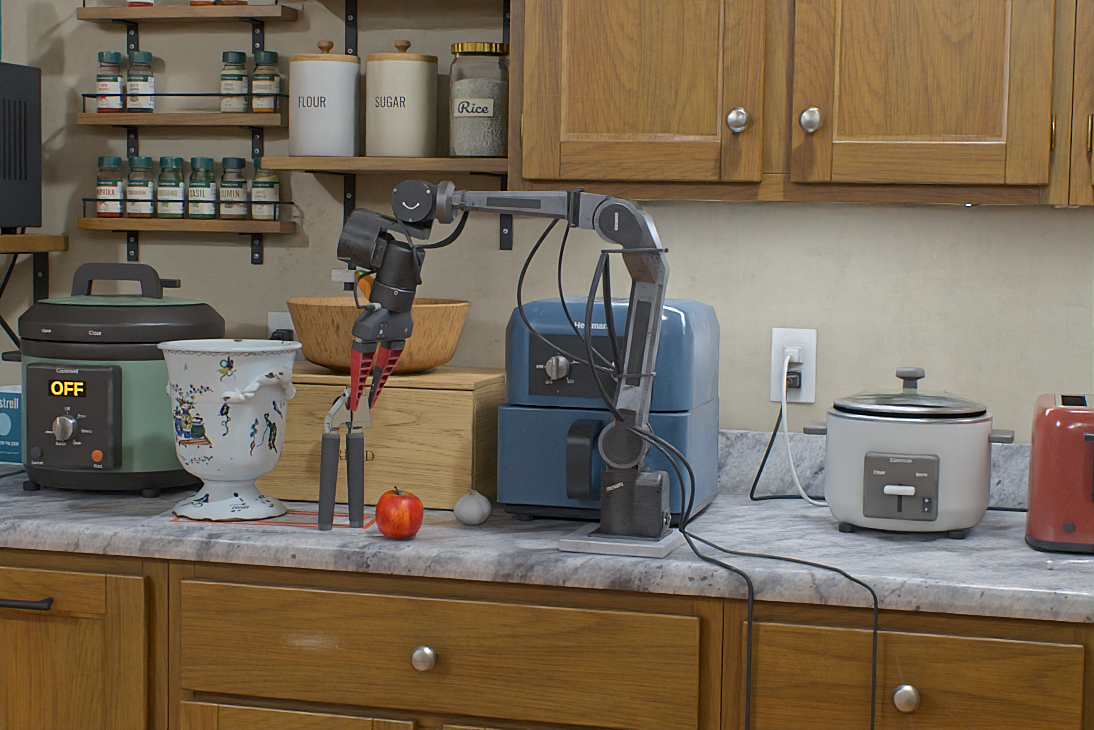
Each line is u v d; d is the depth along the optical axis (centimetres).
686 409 250.9
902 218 279.5
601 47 257.0
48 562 252.5
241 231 300.5
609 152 257.1
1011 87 242.4
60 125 315.2
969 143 244.4
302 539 240.5
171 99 309.5
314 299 286.1
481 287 297.6
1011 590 216.9
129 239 312.6
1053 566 227.4
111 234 314.1
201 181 303.4
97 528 247.8
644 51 255.5
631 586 228.8
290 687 242.0
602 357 235.7
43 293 317.4
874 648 219.9
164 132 310.2
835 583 222.0
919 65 245.9
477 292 297.8
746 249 286.0
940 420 246.6
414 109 281.4
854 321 282.4
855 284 282.0
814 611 225.4
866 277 281.5
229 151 307.4
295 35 302.9
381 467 267.7
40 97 307.3
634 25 255.6
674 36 254.2
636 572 228.3
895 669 221.2
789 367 285.0
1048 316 274.9
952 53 244.7
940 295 278.8
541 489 254.0
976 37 243.8
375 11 299.0
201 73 307.7
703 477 262.7
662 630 228.4
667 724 229.0
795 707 224.7
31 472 277.3
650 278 233.4
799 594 223.2
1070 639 217.7
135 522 251.3
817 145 249.5
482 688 235.1
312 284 305.2
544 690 232.9
